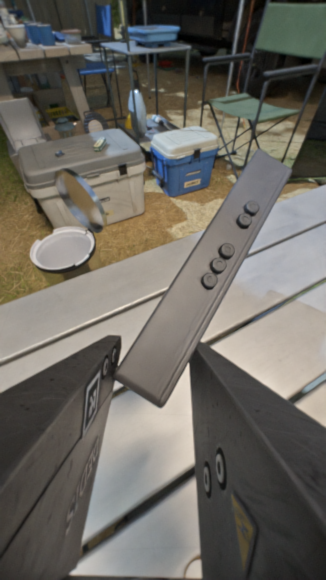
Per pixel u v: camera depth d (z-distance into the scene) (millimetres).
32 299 247
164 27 1435
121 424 173
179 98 3274
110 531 615
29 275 1200
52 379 52
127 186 1307
